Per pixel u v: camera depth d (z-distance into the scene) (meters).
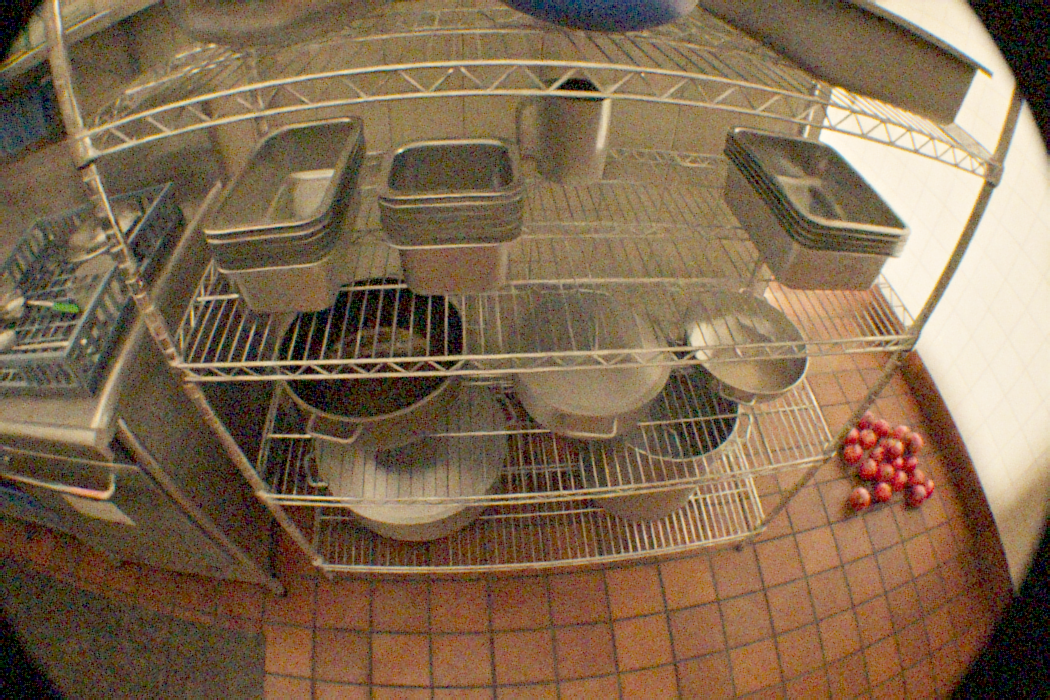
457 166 0.707
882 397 1.770
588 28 0.470
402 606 1.277
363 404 1.054
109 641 1.034
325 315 1.082
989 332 1.280
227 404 1.122
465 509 1.137
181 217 0.960
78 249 0.832
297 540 1.077
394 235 0.627
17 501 1.008
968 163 1.276
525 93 0.410
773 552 1.363
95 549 1.103
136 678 0.968
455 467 1.159
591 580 1.341
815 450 1.613
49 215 0.873
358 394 1.071
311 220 0.568
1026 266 1.043
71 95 0.335
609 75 0.956
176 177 0.975
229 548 0.984
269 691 1.053
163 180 0.973
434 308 1.095
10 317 0.707
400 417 0.871
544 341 0.981
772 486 1.526
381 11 0.824
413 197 0.578
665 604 1.281
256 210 0.717
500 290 1.369
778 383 1.065
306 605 1.252
